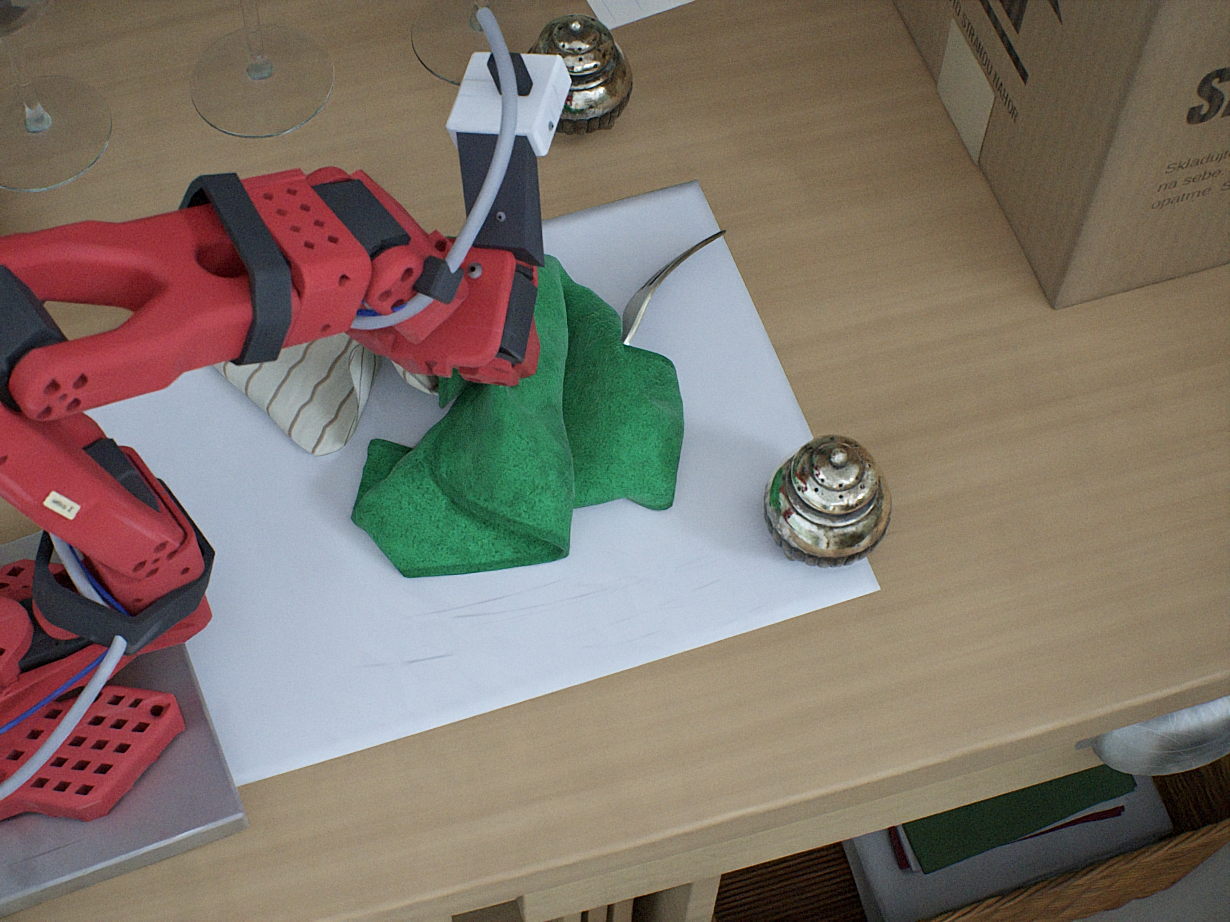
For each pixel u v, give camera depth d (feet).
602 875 2.952
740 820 2.651
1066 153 2.811
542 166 3.142
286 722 2.693
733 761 2.674
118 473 2.326
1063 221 2.887
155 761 2.603
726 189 3.124
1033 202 2.972
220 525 2.835
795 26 3.287
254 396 2.902
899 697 2.719
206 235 2.170
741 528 2.840
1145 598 2.792
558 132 3.112
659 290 3.031
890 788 2.716
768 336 2.995
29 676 2.453
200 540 2.479
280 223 2.182
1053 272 2.973
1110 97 2.629
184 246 2.140
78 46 3.260
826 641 2.759
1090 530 2.844
